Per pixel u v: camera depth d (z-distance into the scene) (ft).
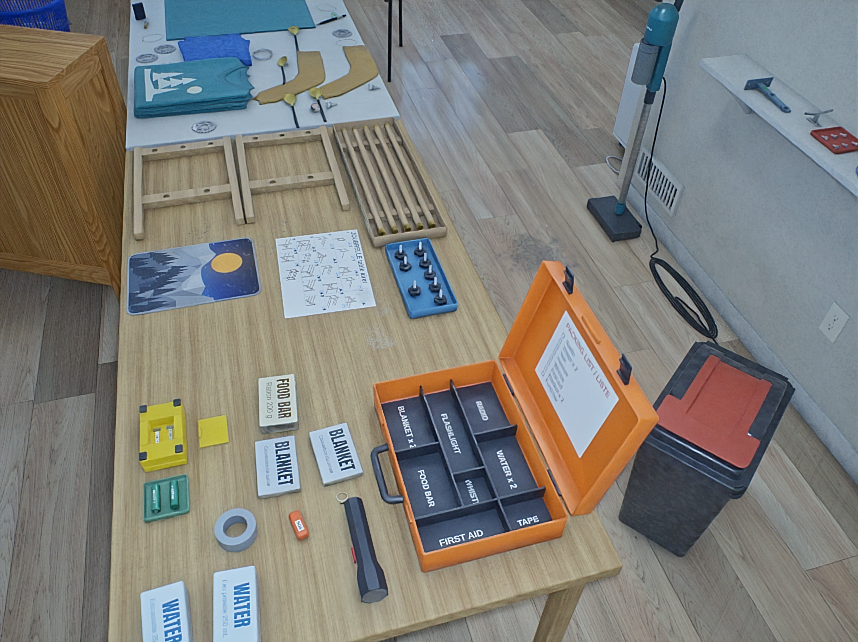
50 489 6.767
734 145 7.978
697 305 8.827
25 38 6.860
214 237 5.605
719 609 6.127
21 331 8.215
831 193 6.761
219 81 7.187
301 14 8.708
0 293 8.654
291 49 8.041
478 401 4.491
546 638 4.577
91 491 6.764
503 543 3.698
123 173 7.704
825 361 7.219
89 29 14.068
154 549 3.741
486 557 3.762
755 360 8.223
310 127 6.877
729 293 8.534
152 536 3.792
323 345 4.814
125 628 3.448
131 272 5.271
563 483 3.845
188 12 8.653
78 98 6.771
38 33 6.948
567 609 4.277
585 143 11.536
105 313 8.466
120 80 12.601
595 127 11.910
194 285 5.190
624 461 3.429
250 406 4.429
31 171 7.264
